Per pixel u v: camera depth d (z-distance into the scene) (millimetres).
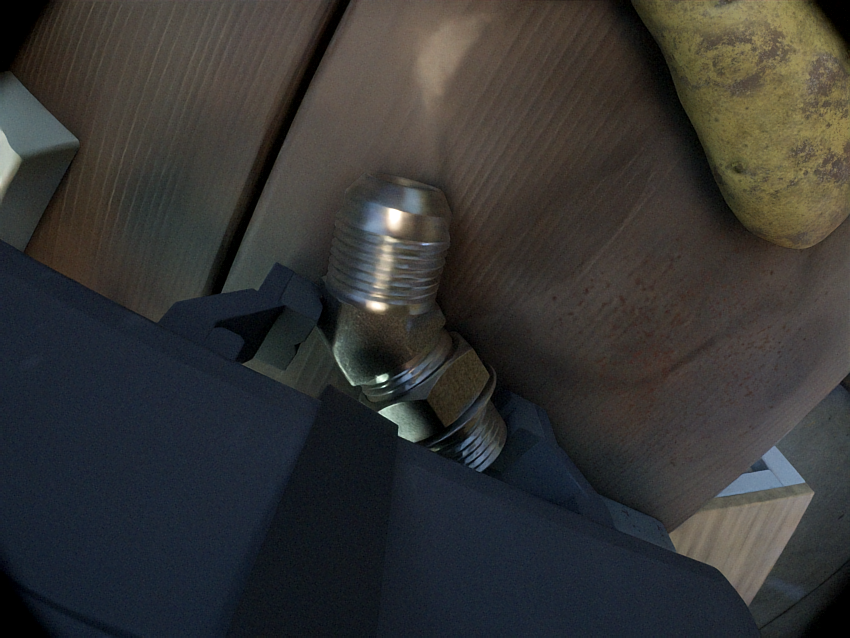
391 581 51
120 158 105
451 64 96
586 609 67
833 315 125
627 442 148
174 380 53
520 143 104
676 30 73
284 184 108
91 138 102
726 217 112
